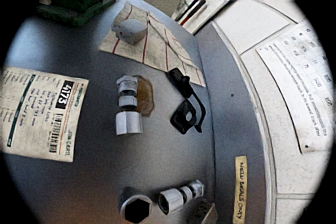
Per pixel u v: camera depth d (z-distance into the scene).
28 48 0.066
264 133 0.173
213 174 0.199
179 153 0.165
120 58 0.155
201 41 0.384
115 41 0.157
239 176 0.157
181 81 0.200
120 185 0.101
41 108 0.072
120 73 0.147
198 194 0.128
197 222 0.114
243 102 0.194
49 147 0.069
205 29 0.377
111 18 0.169
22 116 0.057
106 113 0.119
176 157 0.159
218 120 0.241
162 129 0.161
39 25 0.076
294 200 0.080
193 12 0.457
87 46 0.124
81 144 0.092
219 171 0.197
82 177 0.081
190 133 0.195
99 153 0.100
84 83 0.110
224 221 0.138
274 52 0.165
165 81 0.200
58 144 0.076
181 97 0.212
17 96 0.055
